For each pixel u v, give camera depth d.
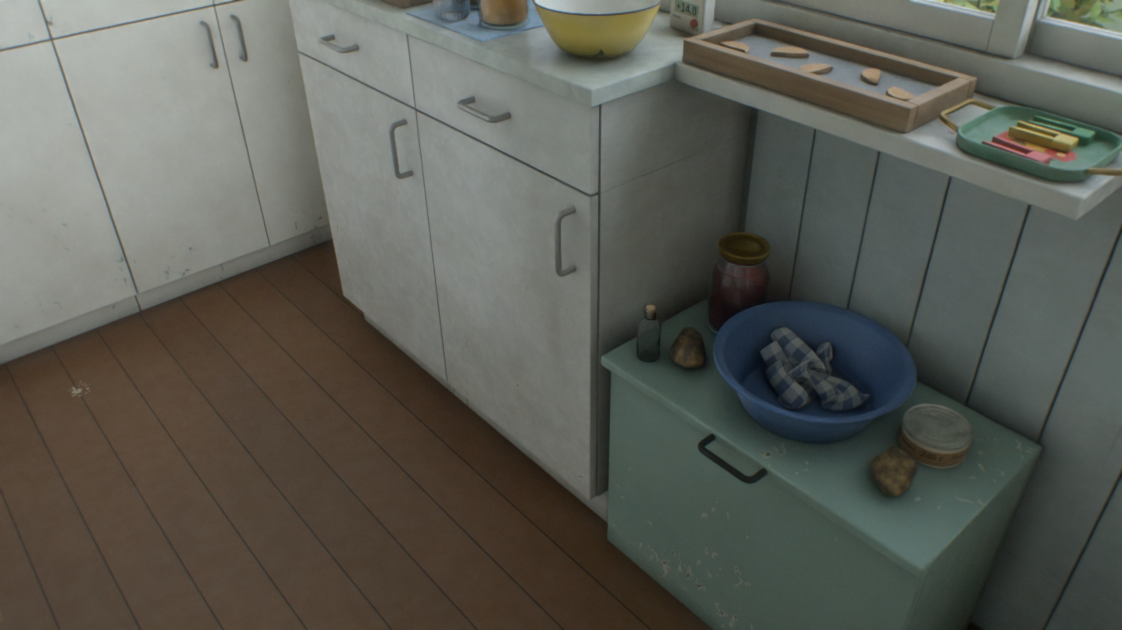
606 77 1.252
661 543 1.596
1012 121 1.094
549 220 1.437
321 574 1.690
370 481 1.898
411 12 1.546
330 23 1.775
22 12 1.921
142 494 1.872
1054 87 1.107
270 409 2.103
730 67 1.240
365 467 1.934
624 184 1.366
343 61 1.795
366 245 2.076
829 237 1.470
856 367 1.401
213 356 2.284
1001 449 1.270
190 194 2.370
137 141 2.214
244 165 2.439
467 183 1.597
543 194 1.422
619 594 1.643
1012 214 1.205
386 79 1.682
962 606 1.426
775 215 1.544
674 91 1.350
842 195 1.416
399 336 2.136
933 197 1.290
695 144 1.442
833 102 1.131
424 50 1.534
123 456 1.971
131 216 2.286
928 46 1.217
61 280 2.234
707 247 1.598
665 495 1.523
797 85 1.164
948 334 1.361
